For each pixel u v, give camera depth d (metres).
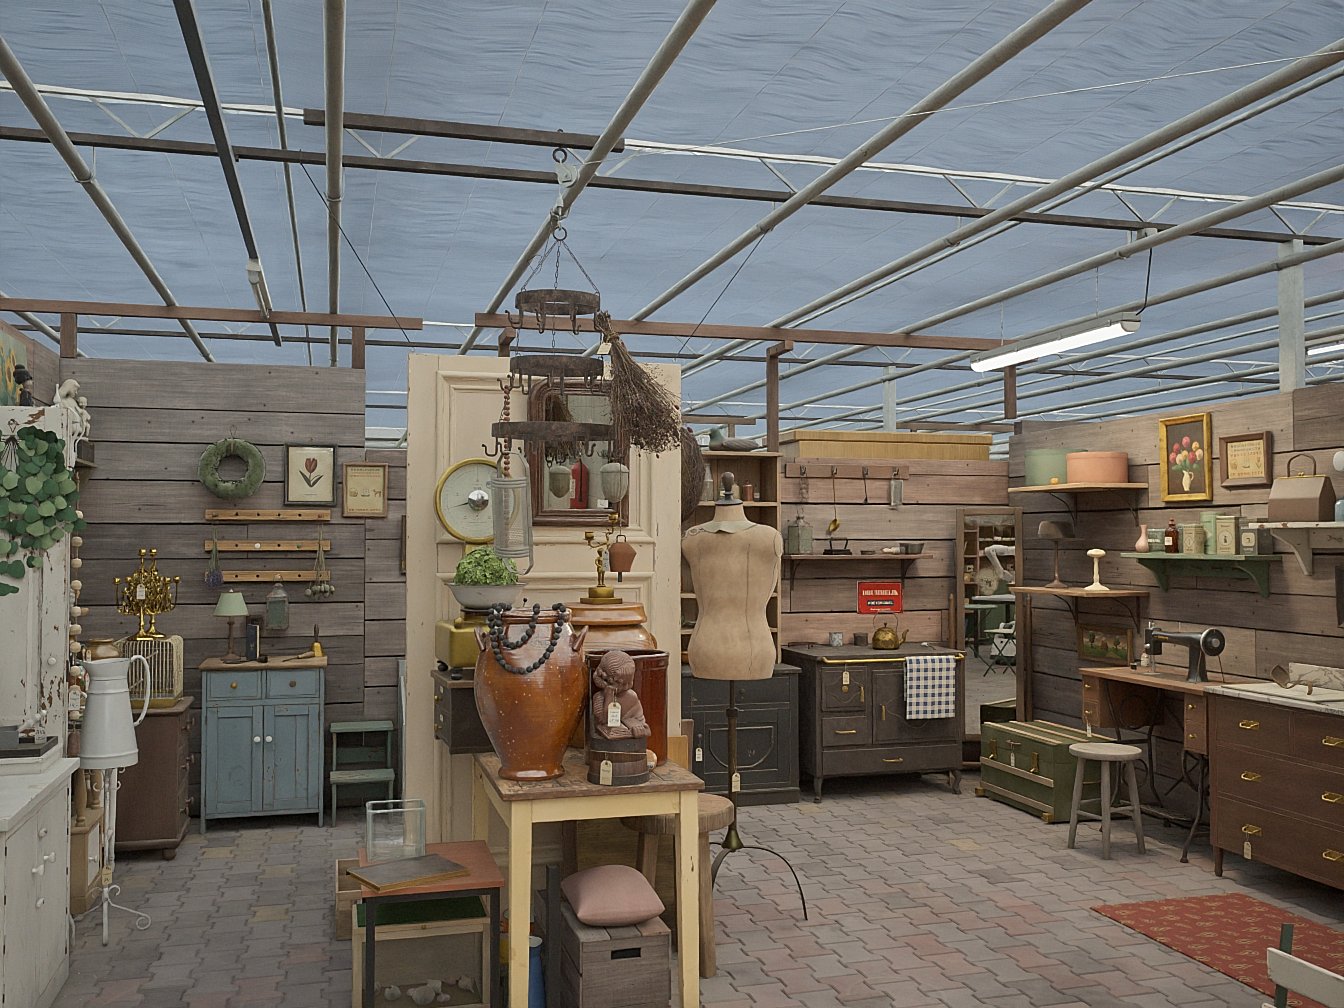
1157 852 5.464
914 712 6.533
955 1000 3.707
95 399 6.070
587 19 3.435
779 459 6.740
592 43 3.591
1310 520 4.955
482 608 3.901
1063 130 4.369
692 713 6.345
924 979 3.885
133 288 7.112
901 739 6.601
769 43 3.601
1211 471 5.732
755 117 4.245
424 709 4.266
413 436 4.282
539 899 3.930
